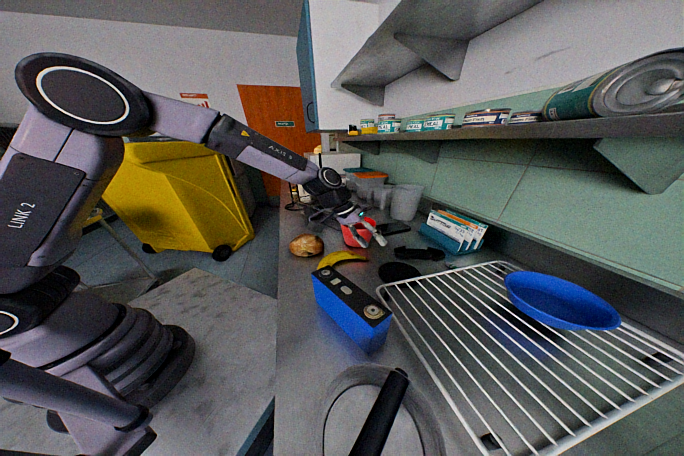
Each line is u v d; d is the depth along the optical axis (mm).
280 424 221
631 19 298
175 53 2079
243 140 257
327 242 614
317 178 337
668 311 301
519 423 218
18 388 135
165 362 397
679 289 301
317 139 2783
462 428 215
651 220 314
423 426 198
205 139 246
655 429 211
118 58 2005
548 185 431
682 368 265
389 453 197
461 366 273
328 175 343
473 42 528
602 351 265
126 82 184
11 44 1804
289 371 272
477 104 548
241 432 324
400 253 526
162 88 2208
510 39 448
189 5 1679
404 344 304
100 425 222
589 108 224
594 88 216
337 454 197
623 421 217
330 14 877
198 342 473
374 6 896
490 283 427
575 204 395
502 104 488
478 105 546
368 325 243
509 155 494
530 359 280
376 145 1137
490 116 317
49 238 220
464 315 351
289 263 513
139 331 345
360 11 895
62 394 155
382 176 965
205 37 2065
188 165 1368
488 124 323
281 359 287
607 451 197
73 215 223
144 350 348
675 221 294
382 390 194
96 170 210
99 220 1078
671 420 217
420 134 417
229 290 637
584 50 347
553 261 428
